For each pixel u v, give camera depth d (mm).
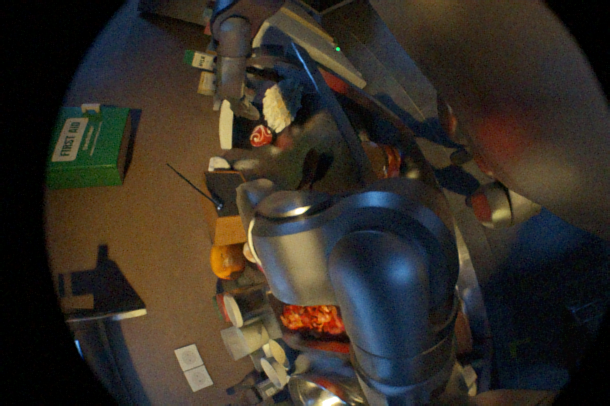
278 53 207
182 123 775
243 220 160
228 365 505
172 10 800
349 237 61
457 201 884
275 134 397
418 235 53
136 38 613
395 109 1067
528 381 500
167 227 580
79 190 328
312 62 358
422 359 60
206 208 422
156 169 613
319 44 907
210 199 361
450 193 907
